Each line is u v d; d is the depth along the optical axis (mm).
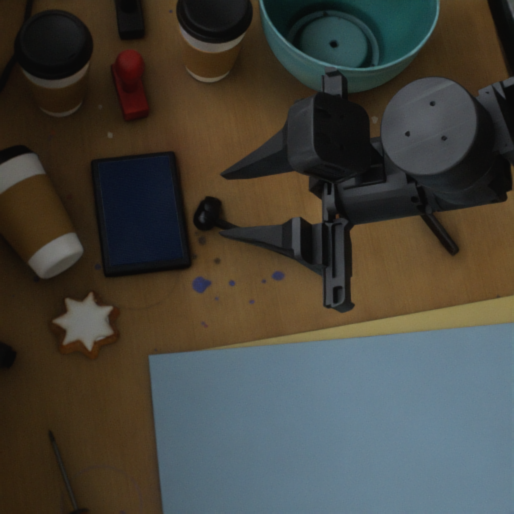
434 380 1015
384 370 1011
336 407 991
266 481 955
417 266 1062
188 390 975
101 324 980
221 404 975
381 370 1010
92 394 965
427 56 1154
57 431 947
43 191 972
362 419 990
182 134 1075
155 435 956
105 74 1087
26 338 974
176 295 1013
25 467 931
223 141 1079
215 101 1095
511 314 1055
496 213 1097
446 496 975
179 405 968
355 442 981
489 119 719
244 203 1058
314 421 982
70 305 982
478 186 734
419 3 1092
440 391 1012
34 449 938
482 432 1003
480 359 1030
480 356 1031
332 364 1005
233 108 1095
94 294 992
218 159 1071
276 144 829
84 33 978
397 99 716
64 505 924
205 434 962
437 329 1037
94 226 1025
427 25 1060
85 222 1025
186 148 1070
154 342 992
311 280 1039
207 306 1013
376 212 787
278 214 1059
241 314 1016
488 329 1042
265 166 845
